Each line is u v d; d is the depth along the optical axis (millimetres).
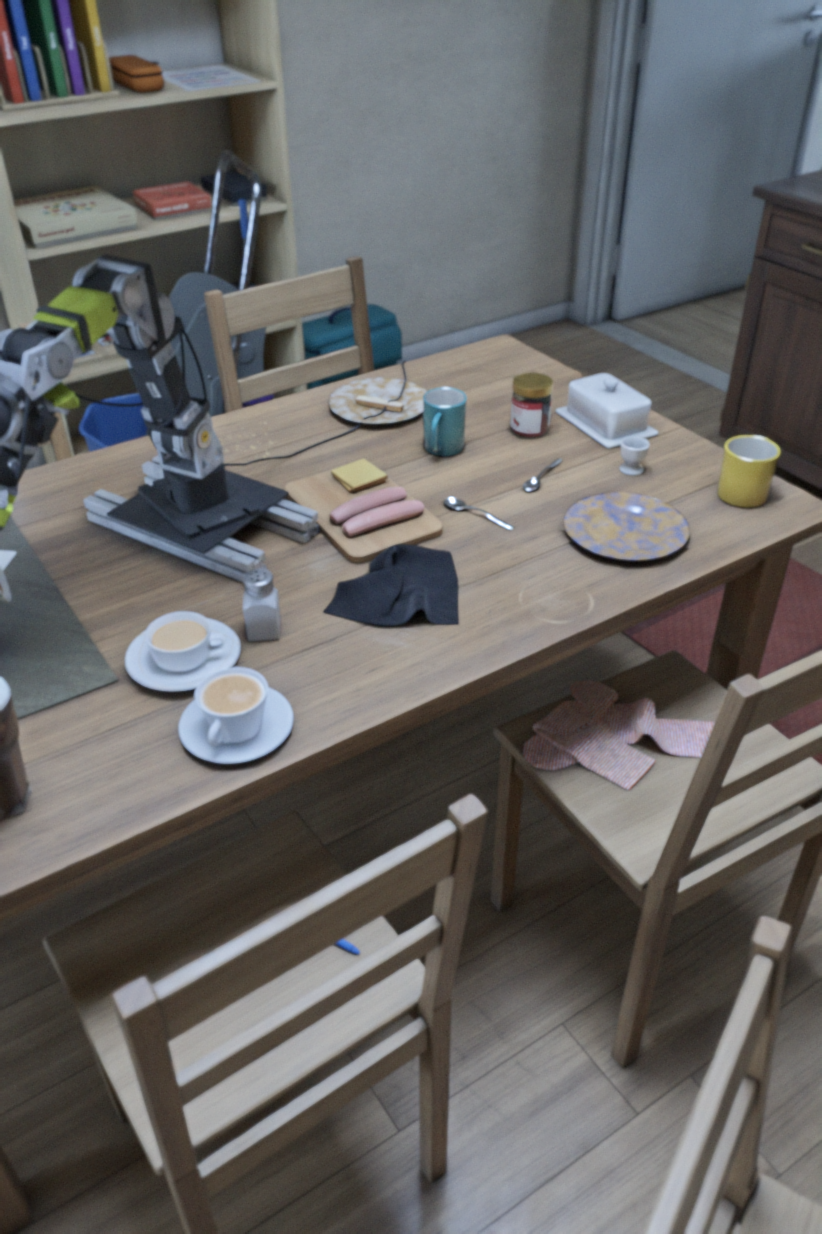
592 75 3719
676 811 1543
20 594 1506
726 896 1972
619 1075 1694
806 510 1666
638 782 1590
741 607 1795
